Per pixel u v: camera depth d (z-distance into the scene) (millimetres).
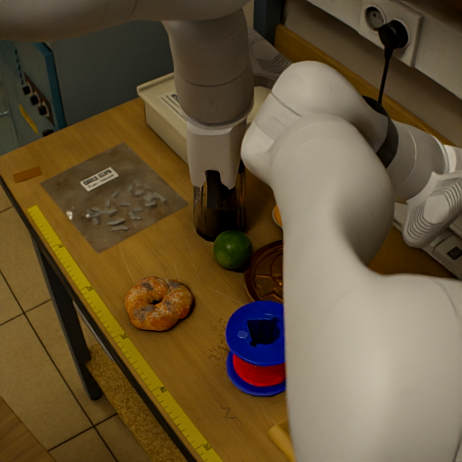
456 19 827
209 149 646
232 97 597
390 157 543
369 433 187
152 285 904
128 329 886
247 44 569
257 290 920
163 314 874
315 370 218
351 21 964
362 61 1159
